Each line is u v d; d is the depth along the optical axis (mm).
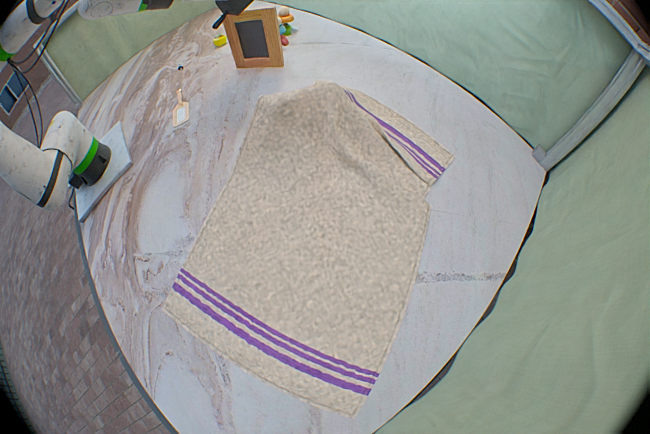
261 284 419
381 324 389
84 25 450
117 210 482
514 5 303
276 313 398
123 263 427
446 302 403
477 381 251
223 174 516
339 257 439
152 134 580
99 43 617
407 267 429
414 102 606
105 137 575
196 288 411
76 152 385
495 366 238
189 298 402
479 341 324
